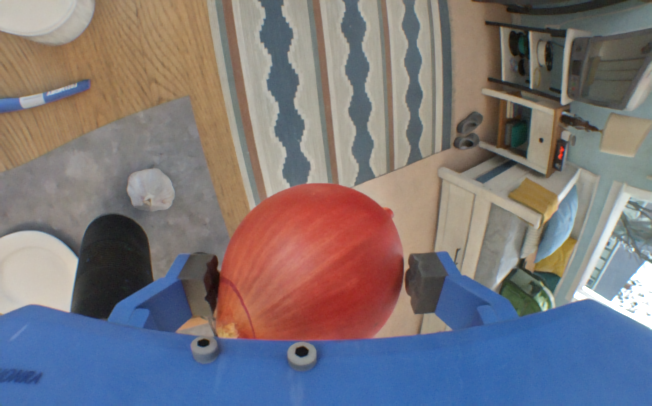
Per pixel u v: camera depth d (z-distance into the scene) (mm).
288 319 89
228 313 93
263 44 1039
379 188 1652
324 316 89
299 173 1354
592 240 1713
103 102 288
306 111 1247
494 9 1570
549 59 1406
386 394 52
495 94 1709
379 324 102
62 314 63
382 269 97
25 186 262
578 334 55
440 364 57
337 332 92
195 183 392
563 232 1516
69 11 178
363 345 64
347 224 97
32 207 275
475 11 1490
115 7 243
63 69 241
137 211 363
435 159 1804
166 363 56
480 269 1833
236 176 419
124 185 342
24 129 240
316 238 93
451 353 59
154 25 281
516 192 1482
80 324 61
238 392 52
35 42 208
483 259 1784
